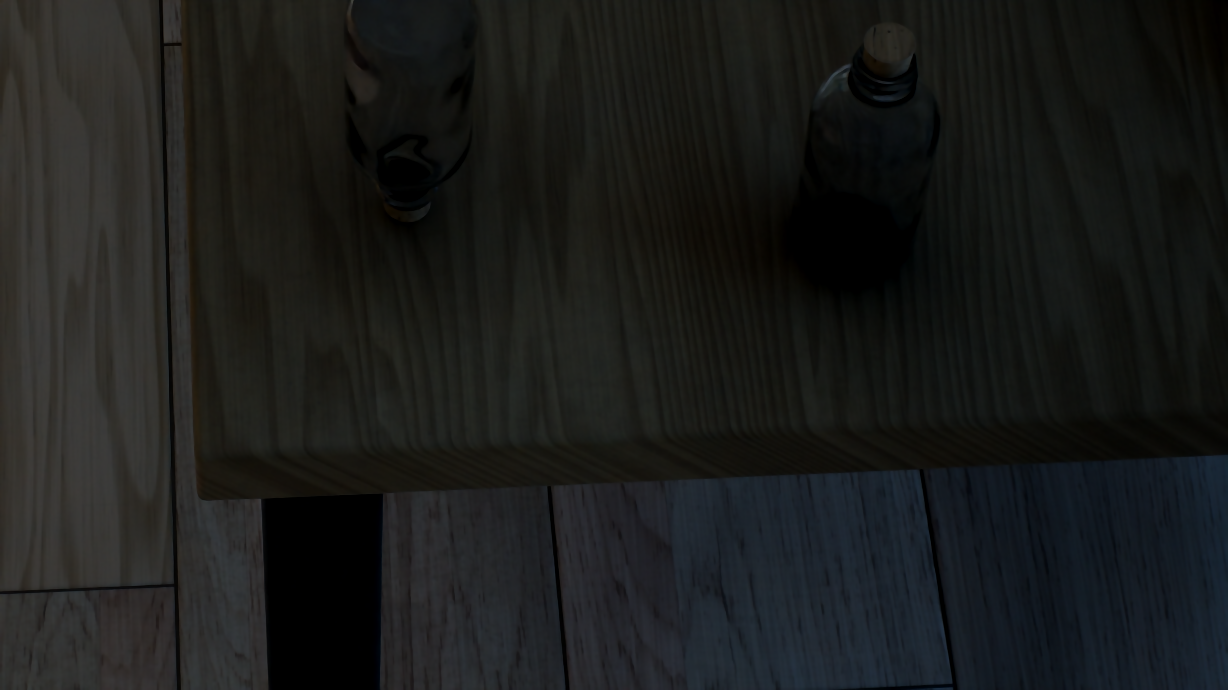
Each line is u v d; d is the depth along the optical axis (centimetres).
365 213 116.5
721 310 114.3
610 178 117.2
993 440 112.7
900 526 195.7
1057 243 115.6
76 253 206.1
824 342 113.6
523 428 111.9
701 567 194.4
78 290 204.7
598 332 113.9
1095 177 117.0
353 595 125.2
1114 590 193.4
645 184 117.0
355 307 114.5
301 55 120.0
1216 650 191.3
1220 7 120.9
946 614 192.8
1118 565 194.3
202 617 193.0
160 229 206.9
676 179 117.1
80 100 212.1
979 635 192.0
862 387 112.7
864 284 114.8
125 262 205.7
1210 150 117.6
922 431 112.1
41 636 192.4
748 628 192.3
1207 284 114.7
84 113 211.6
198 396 112.7
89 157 209.8
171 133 210.8
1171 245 115.5
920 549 194.9
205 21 120.9
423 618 192.9
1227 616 192.5
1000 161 117.4
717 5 121.1
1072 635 191.9
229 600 193.6
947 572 194.1
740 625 192.4
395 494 197.1
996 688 190.2
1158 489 196.9
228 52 120.1
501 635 192.3
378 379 113.0
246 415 112.3
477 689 190.5
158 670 191.2
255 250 115.7
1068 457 113.8
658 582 193.9
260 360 113.4
